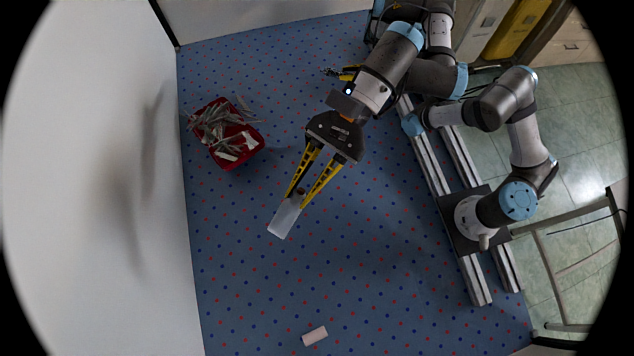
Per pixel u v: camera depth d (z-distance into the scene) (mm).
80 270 365
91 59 491
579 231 1554
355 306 734
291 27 1089
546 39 1604
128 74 639
